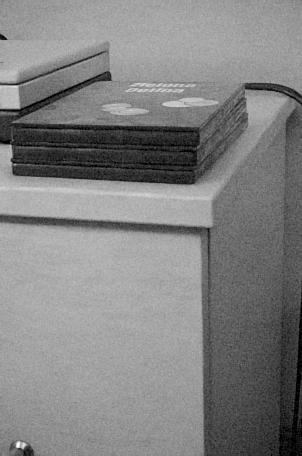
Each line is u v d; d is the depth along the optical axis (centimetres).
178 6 93.1
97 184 56.1
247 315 74.2
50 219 57.7
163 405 59.9
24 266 59.5
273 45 91.5
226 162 60.6
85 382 61.2
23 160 58.4
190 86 69.9
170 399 59.6
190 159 54.7
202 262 55.5
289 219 97.4
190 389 58.9
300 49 90.8
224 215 61.1
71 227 57.4
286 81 92.3
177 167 55.0
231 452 70.5
